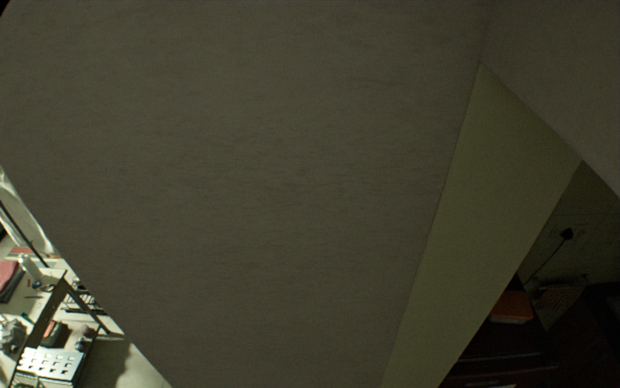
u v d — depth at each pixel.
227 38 0.208
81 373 1.963
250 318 0.439
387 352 0.525
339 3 0.197
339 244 0.345
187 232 0.326
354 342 0.496
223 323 0.447
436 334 0.490
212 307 0.419
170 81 0.224
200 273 0.371
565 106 0.140
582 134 0.130
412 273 0.383
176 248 0.341
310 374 0.576
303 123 0.251
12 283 1.709
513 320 1.069
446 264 0.374
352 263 0.367
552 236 1.455
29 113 0.231
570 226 1.415
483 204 0.314
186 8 0.194
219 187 0.289
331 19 0.203
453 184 0.296
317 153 0.269
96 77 0.218
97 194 0.289
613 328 1.540
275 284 0.389
